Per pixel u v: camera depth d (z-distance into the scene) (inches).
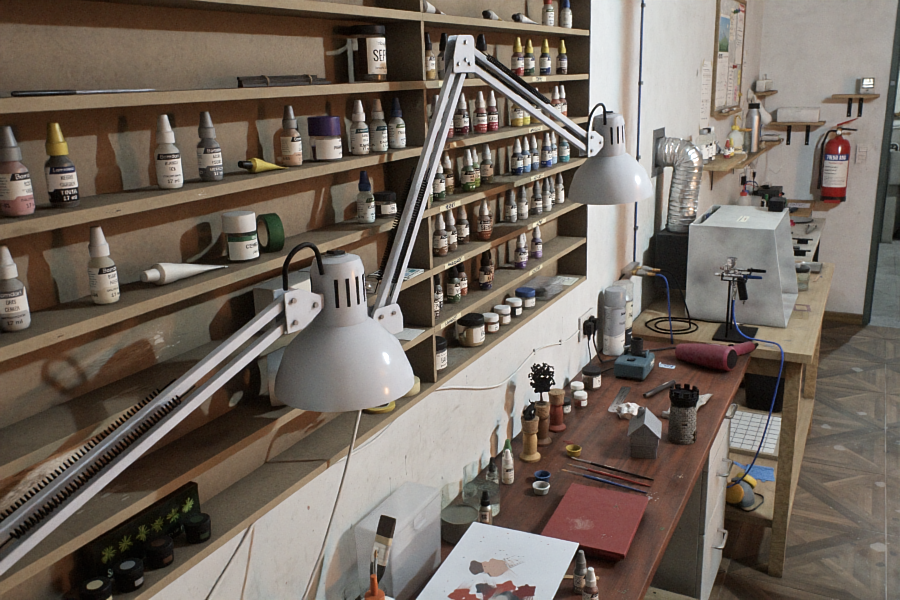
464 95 59.48
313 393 33.77
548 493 65.43
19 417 29.99
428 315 52.39
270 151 40.99
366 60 44.44
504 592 47.71
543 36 72.02
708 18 137.96
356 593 53.16
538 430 73.62
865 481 128.22
